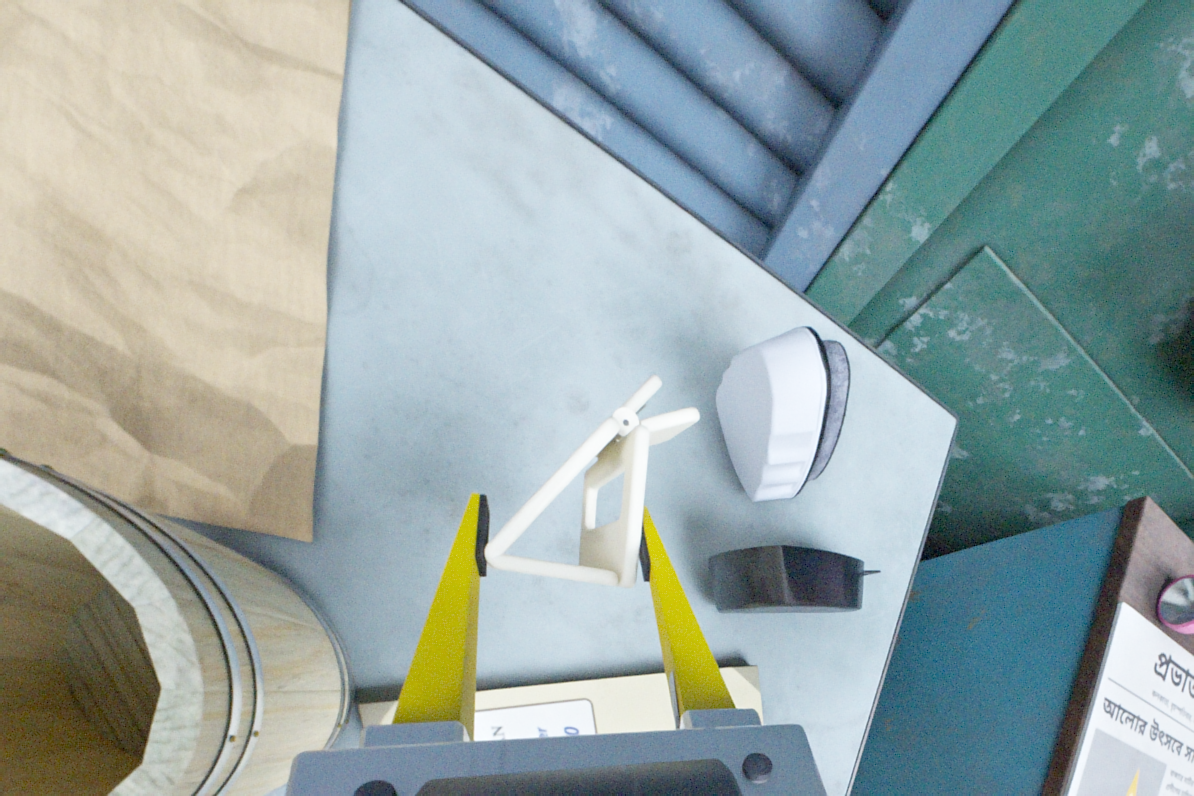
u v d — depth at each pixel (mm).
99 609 194
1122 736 528
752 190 510
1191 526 805
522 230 243
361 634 246
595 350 268
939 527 1080
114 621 197
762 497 299
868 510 359
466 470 253
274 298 207
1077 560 556
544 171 242
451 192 227
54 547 157
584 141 246
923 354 650
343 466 231
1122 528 509
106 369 183
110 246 178
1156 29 318
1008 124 366
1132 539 497
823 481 340
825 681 368
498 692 268
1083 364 591
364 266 219
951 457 842
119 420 187
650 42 412
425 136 219
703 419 300
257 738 158
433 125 219
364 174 213
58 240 168
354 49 202
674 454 296
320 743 218
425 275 230
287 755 187
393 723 106
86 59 164
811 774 110
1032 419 703
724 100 435
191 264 193
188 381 198
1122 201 422
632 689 299
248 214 197
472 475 255
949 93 362
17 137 159
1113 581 506
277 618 174
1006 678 609
